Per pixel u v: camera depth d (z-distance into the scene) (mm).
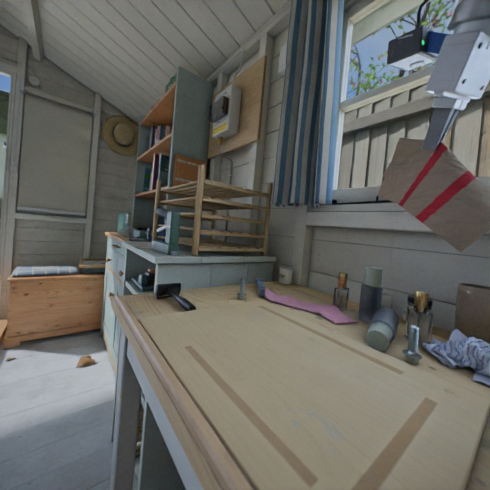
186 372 256
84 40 1538
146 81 1681
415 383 274
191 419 193
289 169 778
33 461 848
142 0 1136
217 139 1263
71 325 1715
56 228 1999
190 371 259
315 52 709
